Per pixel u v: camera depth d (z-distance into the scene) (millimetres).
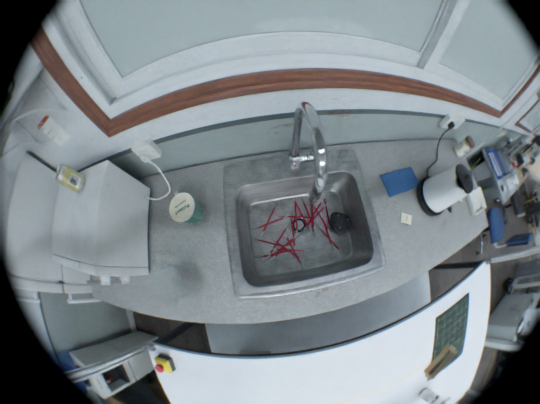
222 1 210
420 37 282
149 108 342
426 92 411
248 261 604
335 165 649
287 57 328
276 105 467
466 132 697
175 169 670
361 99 474
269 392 334
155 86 308
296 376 373
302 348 875
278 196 761
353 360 390
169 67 314
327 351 417
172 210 477
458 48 243
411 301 959
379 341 415
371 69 367
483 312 340
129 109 330
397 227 556
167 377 313
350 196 682
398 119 578
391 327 436
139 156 485
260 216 749
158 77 327
